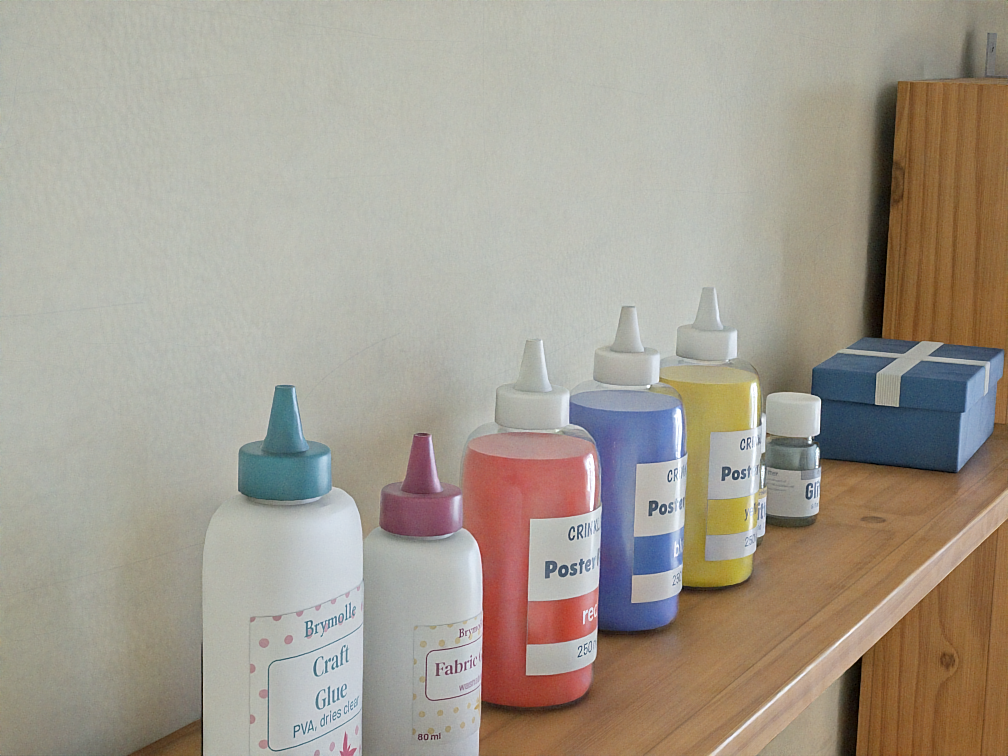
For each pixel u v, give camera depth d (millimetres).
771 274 1312
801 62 1322
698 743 737
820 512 1102
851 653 889
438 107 872
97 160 661
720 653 845
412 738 680
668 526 860
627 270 1087
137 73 676
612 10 1031
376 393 849
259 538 589
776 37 1270
